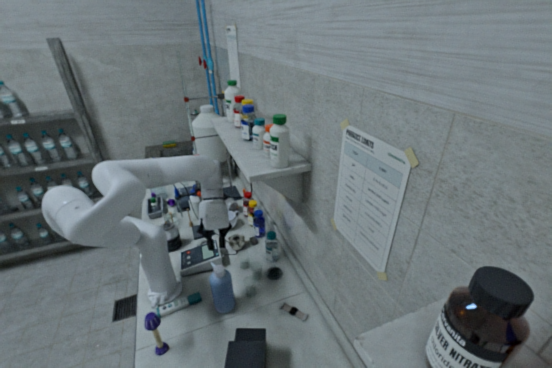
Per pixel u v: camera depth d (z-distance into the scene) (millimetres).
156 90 2227
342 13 577
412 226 510
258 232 1316
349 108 617
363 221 649
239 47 1327
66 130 2128
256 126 916
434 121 425
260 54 1079
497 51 329
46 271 2340
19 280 2260
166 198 1661
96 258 2463
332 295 897
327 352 866
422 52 422
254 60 1155
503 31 320
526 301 246
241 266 1181
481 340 263
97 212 623
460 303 284
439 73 403
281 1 824
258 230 1310
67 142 2070
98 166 688
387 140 527
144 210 1555
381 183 564
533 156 315
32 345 1792
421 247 500
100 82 2067
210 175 888
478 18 341
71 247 2566
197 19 2109
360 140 600
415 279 530
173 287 1040
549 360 342
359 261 705
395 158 514
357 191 648
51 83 1964
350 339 839
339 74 629
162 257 953
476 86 359
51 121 2067
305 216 976
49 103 2013
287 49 850
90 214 616
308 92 777
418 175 474
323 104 715
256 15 1036
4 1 1701
